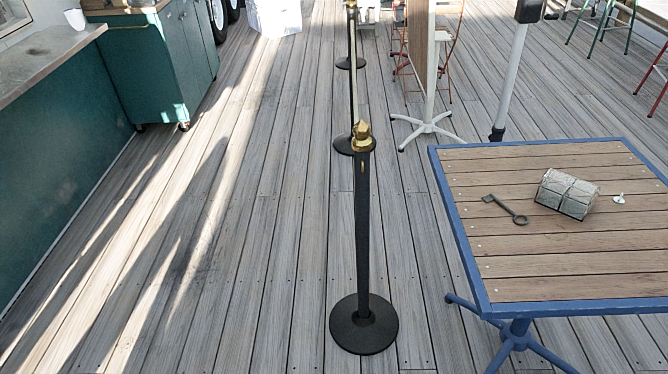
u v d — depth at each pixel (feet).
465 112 10.297
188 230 7.462
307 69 12.808
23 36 6.765
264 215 7.680
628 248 3.530
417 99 10.946
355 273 6.526
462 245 3.639
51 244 7.237
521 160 4.576
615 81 11.224
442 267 6.536
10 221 6.384
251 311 6.067
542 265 3.431
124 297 6.371
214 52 11.817
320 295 6.232
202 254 6.991
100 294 6.435
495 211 3.961
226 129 10.192
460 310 5.927
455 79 11.774
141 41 8.644
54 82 7.440
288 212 7.716
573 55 12.701
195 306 6.181
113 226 7.638
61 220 7.505
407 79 11.923
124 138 9.694
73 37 6.402
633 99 10.413
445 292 6.167
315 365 5.382
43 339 5.866
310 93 11.512
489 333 5.619
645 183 4.177
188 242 7.227
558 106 10.311
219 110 10.983
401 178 8.379
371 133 9.739
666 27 12.303
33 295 6.481
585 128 9.476
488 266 3.445
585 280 3.295
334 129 9.951
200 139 9.884
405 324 5.783
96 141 8.618
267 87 11.939
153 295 6.374
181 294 6.364
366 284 5.170
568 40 13.247
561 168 4.451
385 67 12.652
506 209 3.943
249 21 16.202
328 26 15.896
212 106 11.180
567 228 3.744
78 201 7.989
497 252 3.563
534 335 5.565
